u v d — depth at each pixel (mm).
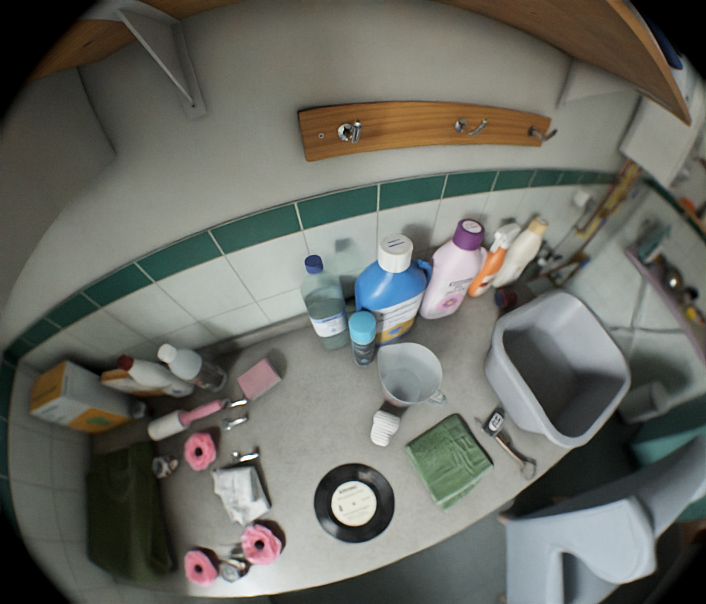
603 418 325
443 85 256
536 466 412
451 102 269
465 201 472
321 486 417
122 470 379
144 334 418
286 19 139
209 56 143
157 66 122
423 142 311
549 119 315
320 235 416
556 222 701
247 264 403
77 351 345
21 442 166
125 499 330
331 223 403
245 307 494
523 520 699
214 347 541
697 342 538
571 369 529
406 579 808
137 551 230
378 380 544
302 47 173
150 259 302
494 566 795
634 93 258
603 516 331
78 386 317
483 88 268
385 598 748
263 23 135
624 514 267
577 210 684
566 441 315
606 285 1310
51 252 189
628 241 952
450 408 502
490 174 426
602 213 690
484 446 451
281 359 576
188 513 361
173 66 114
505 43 199
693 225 555
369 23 165
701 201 448
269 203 333
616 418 1154
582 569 435
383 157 337
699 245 549
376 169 352
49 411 258
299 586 297
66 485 251
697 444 262
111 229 236
